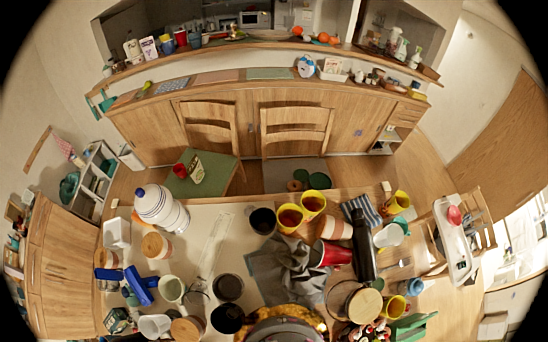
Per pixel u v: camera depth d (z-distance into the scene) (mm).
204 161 1057
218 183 974
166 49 660
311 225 587
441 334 573
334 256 454
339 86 942
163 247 417
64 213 645
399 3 577
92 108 875
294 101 1060
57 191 732
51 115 560
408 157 1763
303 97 1035
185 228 547
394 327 324
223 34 817
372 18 2485
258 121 1187
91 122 1042
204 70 1003
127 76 843
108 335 211
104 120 1094
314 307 429
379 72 983
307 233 571
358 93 1025
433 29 643
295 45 736
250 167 1577
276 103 1064
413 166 1684
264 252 519
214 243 535
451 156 1606
